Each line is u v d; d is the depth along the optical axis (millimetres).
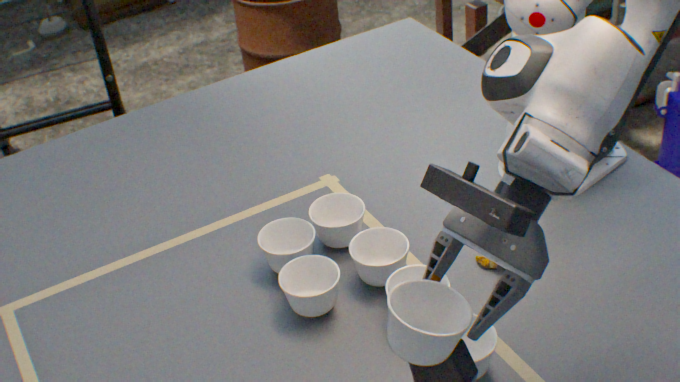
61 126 3387
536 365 1053
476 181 1386
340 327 1143
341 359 1094
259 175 1461
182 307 1204
